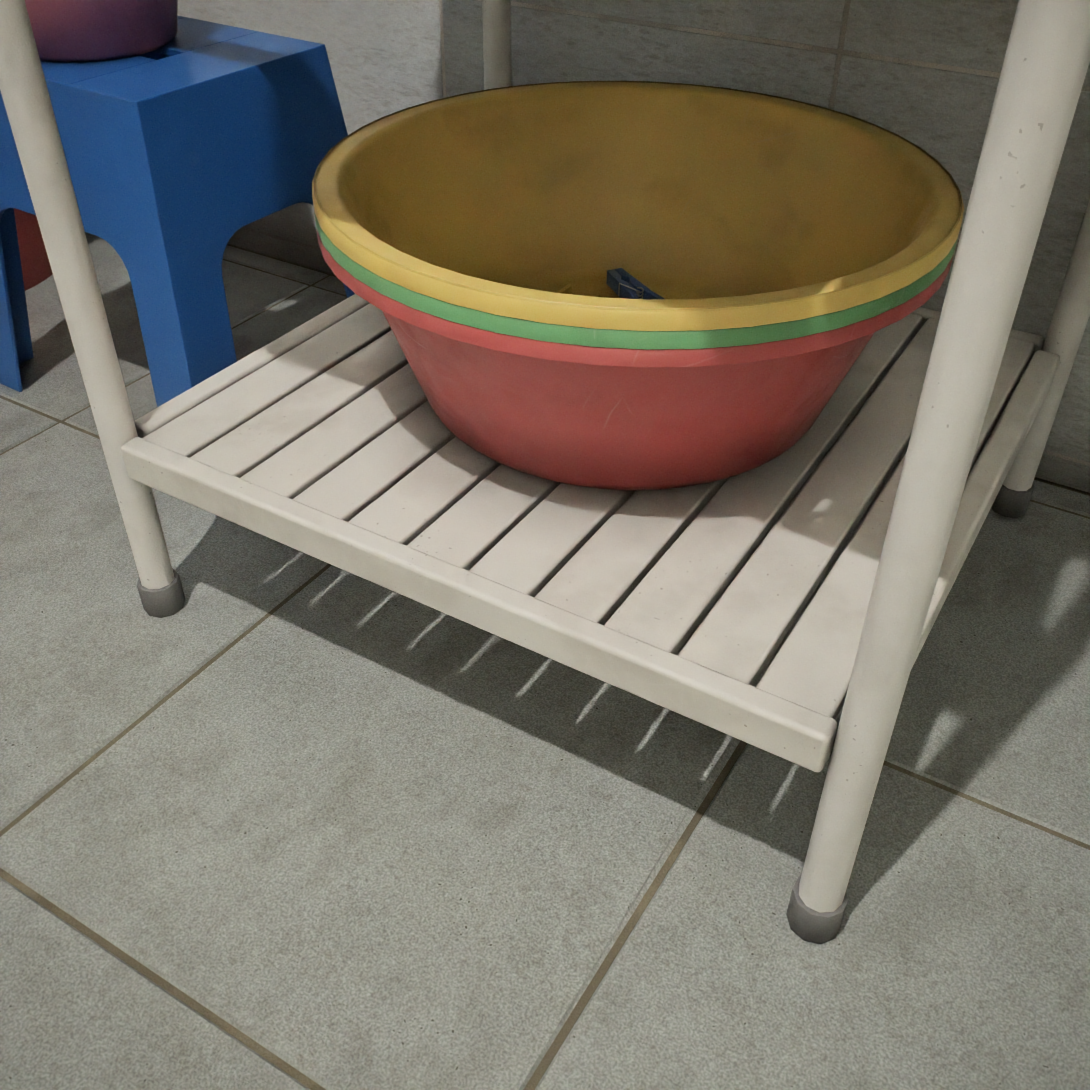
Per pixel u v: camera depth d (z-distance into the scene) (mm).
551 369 504
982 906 536
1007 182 300
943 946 519
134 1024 485
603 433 536
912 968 510
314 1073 469
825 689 470
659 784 594
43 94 510
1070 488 822
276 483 589
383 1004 494
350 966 508
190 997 497
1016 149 295
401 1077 468
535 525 561
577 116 718
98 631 687
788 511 572
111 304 1050
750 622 504
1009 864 555
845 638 496
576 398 518
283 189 808
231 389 667
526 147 714
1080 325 698
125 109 699
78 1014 489
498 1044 480
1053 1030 487
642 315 457
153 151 710
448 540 550
